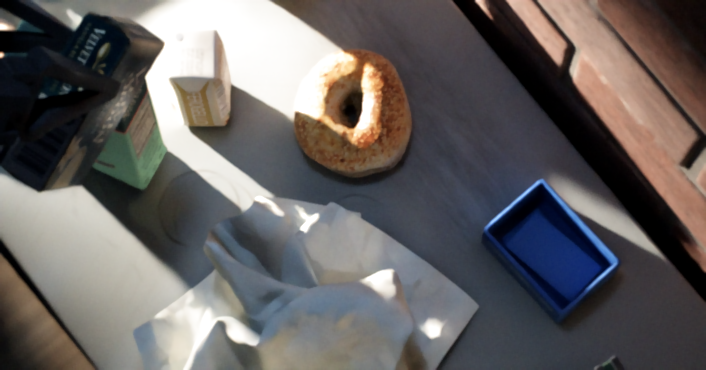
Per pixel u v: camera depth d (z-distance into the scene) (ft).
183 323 4.815
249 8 5.062
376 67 4.907
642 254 4.878
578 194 4.922
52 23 4.021
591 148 5.064
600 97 4.743
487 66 5.017
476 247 4.883
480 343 4.815
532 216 4.865
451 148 4.956
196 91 4.695
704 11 3.875
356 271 4.830
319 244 4.789
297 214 4.862
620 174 4.996
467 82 5.005
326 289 4.584
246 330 4.622
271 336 4.561
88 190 4.924
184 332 4.806
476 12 5.160
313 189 4.925
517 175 4.936
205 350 4.676
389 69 4.919
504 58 5.208
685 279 4.867
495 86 5.002
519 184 4.929
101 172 4.937
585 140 5.064
